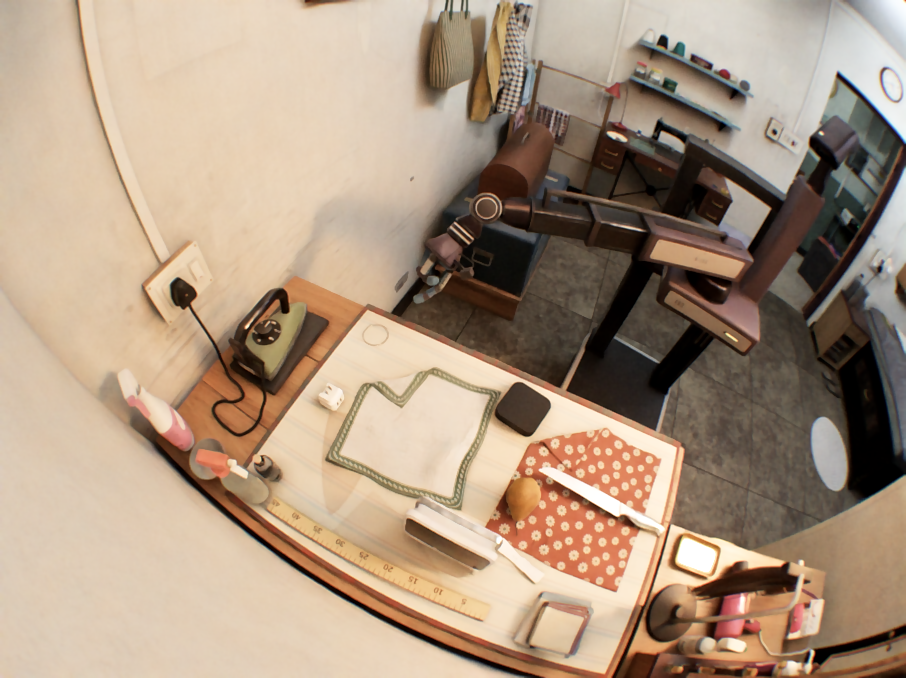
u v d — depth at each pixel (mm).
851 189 1988
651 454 760
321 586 589
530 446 767
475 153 1995
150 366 666
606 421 810
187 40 395
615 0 1479
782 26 902
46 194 301
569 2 1638
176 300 629
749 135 1652
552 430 793
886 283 1398
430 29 1019
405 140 1279
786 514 1337
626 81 1905
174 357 731
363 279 1477
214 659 114
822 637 388
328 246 1162
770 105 1392
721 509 1408
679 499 1457
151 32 318
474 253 1767
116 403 590
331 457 722
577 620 530
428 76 1182
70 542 98
